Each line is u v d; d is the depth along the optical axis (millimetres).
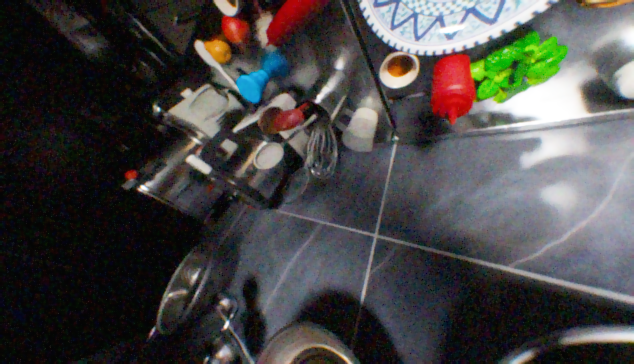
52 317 798
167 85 901
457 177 347
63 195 842
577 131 289
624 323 170
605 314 177
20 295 746
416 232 323
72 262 848
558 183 260
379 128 549
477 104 384
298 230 494
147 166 518
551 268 214
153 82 900
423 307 254
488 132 364
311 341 227
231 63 601
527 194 272
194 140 626
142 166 539
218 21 495
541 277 214
